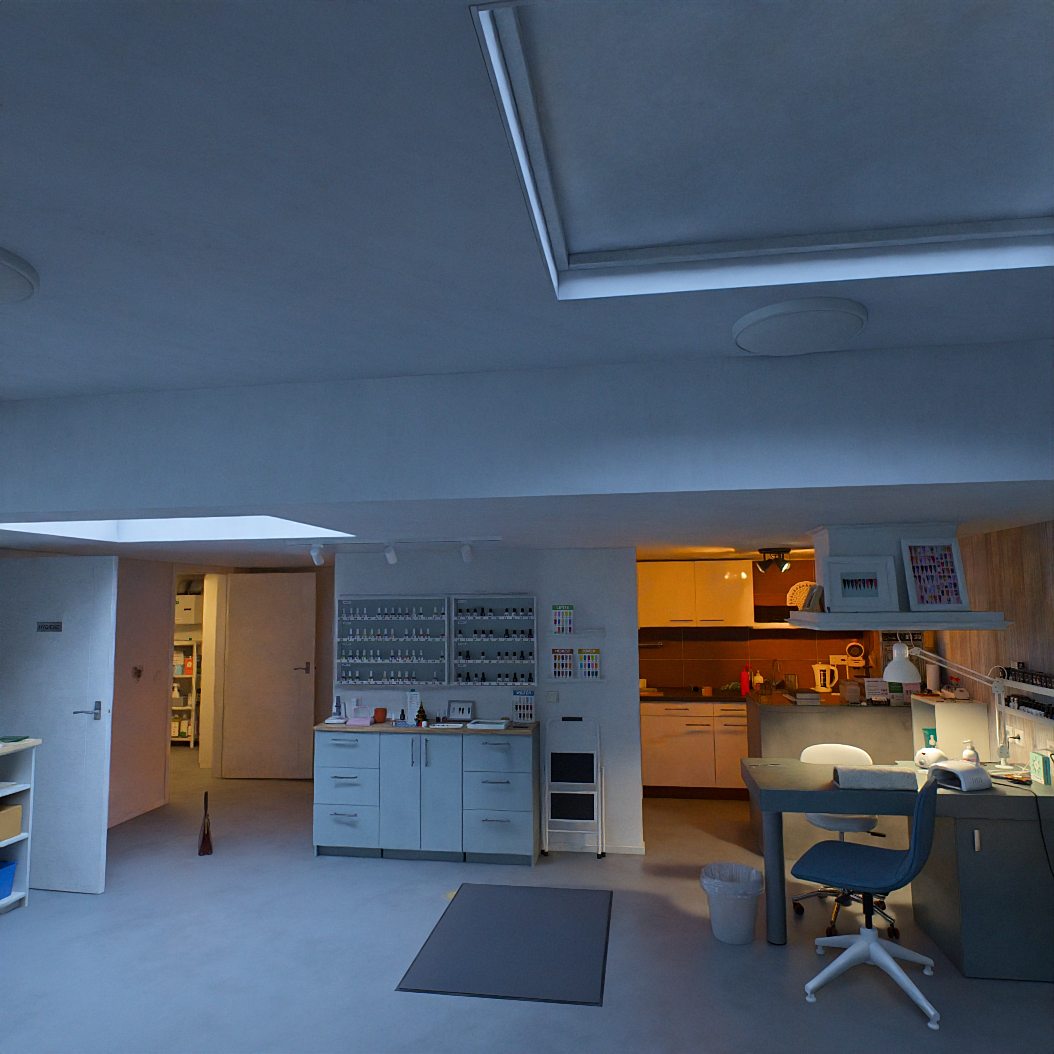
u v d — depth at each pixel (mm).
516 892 4110
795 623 3860
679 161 1640
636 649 4862
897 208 1752
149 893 4142
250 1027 2822
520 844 4513
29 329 2114
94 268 1735
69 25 1002
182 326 2107
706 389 2426
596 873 4400
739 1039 2717
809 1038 2717
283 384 2667
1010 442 2263
